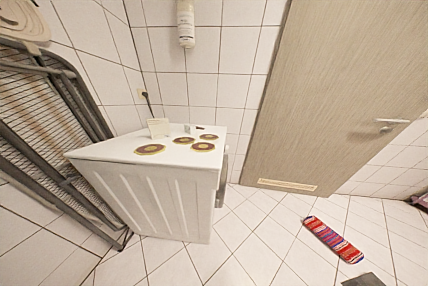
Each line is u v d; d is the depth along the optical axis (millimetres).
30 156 311
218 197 541
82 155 346
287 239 741
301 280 571
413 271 620
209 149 410
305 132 776
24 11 295
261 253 667
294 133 793
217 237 735
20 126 313
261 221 848
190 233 624
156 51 651
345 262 644
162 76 720
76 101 395
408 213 966
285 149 874
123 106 627
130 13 575
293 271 601
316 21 502
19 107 308
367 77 572
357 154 798
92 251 561
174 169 334
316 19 499
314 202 1036
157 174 356
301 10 492
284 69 612
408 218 921
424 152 813
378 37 496
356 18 479
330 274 595
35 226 372
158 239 711
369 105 633
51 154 374
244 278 569
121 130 633
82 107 410
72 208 412
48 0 341
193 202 437
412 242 756
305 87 639
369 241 751
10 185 318
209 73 685
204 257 639
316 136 778
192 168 322
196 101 784
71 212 408
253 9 524
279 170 996
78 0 403
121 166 353
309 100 670
